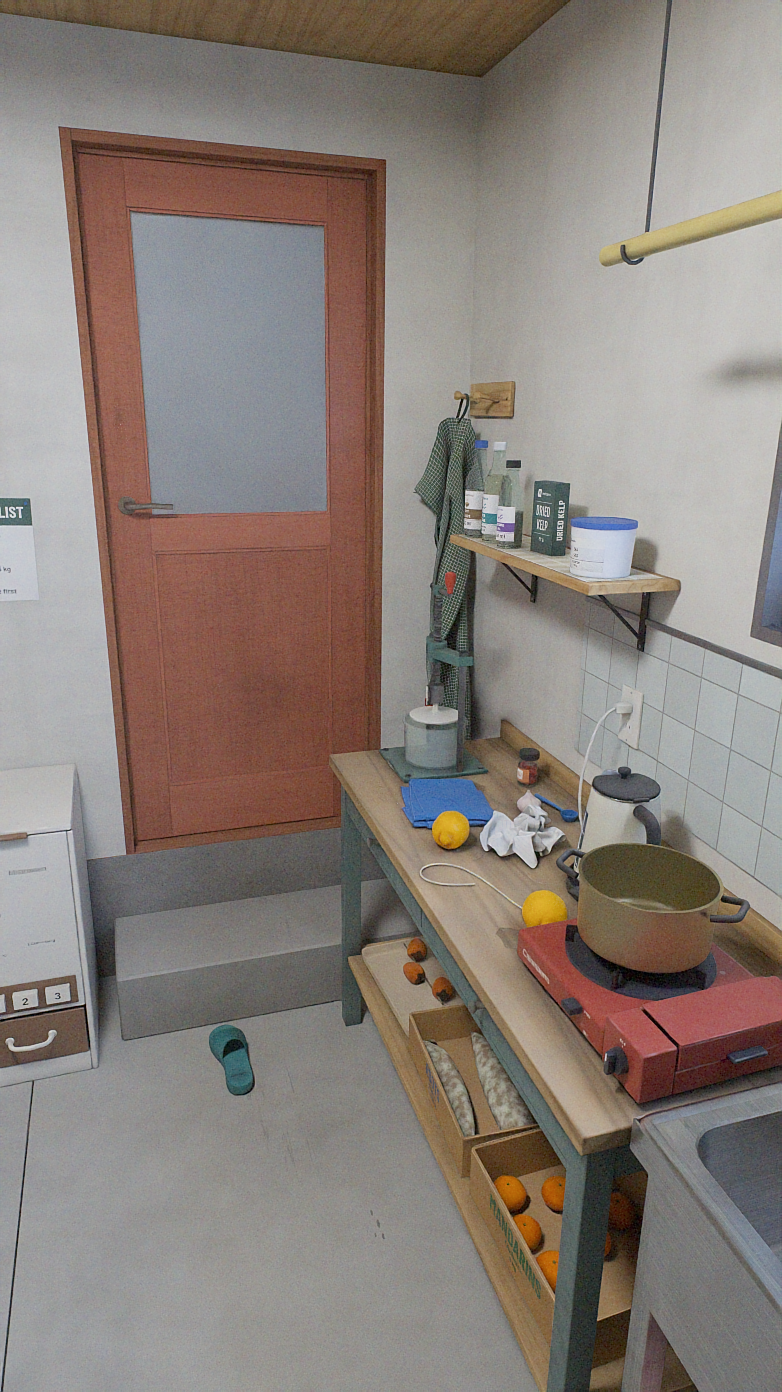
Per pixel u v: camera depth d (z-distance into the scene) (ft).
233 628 8.379
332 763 7.373
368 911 8.780
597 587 5.145
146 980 7.781
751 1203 3.632
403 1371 5.238
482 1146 5.441
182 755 8.608
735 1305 2.991
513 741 7.663
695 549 5.168
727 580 4.922
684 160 4.989
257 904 8.881
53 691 7.815
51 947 7.118
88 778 8.147
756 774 4.797
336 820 9.216
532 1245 5.081
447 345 7.933
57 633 7.676
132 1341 5.389
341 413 8.040
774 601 4.676
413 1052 6.625
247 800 8.924
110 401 7.440
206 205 7.220
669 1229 3.342
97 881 8.465
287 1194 6.392
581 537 5.298
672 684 5.459
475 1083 6.398
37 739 7.900
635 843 4.580
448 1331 5.465
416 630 8.683
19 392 7.034
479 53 6.865
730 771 5.002
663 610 5.518
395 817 6.338
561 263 6.360
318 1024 8.150
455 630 8.390
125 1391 5.120
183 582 8.109
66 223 6.787
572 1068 3.937
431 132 7.364
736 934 4.967
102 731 8.054
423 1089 6.358
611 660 6.112
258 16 6.274
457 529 7.905
